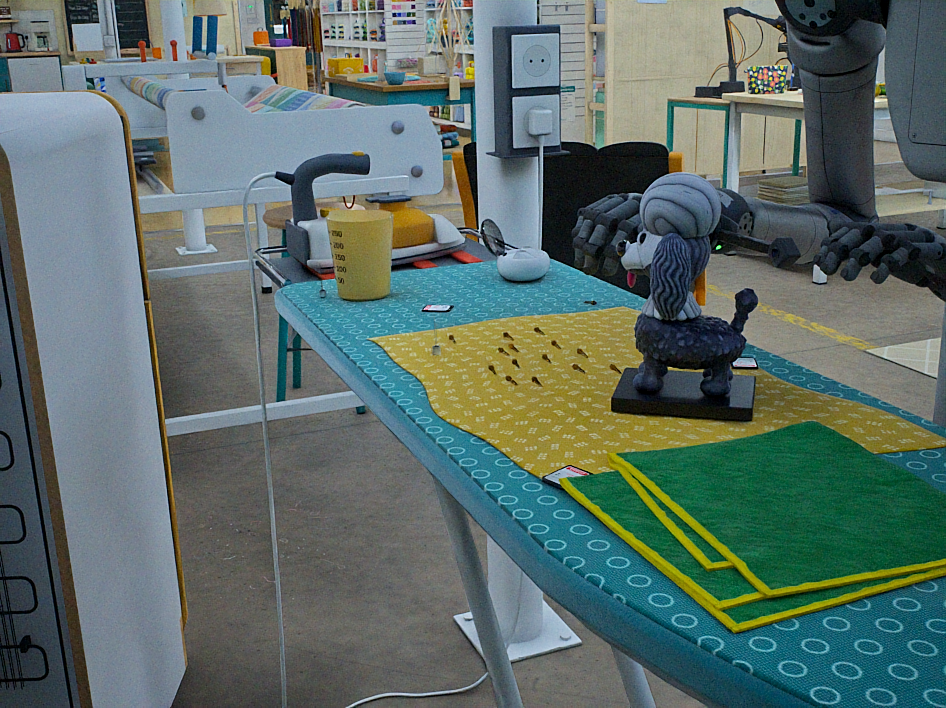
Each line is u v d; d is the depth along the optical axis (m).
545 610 2.318
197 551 2.635
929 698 0.521
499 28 1.804
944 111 1.118
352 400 3.213
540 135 1.824
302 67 11.137
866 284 4.944
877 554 0.644
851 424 0.858
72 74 3.112
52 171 1.524
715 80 7.088
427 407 0.924
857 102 1.307
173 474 3.086
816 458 0.778
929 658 0.553
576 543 0.682
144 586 1.894
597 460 0.804
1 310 1.477
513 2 1.840
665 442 0.833
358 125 3.016
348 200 7.575
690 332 0.877
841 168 1.368
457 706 2.019
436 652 2.192
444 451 0.835
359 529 2.725
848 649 0.562
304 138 2.969
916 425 0.853
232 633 2.280
